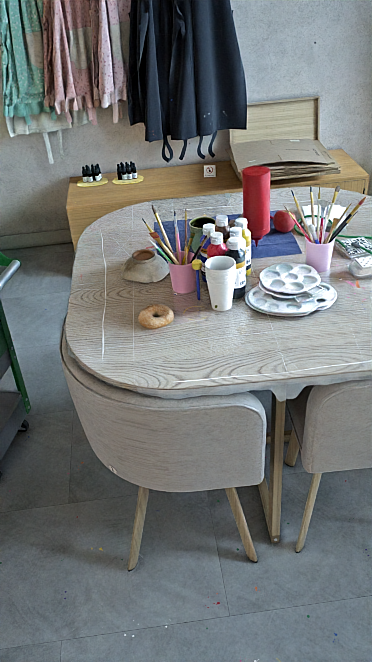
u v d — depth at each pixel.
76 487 2.078
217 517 1.937
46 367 2.641
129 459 1.470
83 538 1.906
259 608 1.680
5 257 1.890
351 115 3.391
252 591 1.722
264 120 3.329
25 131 3.158
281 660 1.561
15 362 2.166
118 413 1.371
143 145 3.357
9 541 1.916
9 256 3.534
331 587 1.716
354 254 1.731
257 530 1.887
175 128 3.203
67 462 2.175
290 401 1.695
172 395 1.351
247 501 1.981
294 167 2.973
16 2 2.795
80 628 1.667
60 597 1.747
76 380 1.424
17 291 3.196
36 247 3.606
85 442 2.251
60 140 3.248
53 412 2.399
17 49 2.908
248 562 1.798
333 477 2.038
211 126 3.239
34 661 1.602
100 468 2.141
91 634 1.651
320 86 3.281
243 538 1.769
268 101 3.273
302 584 1.729
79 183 3.299
